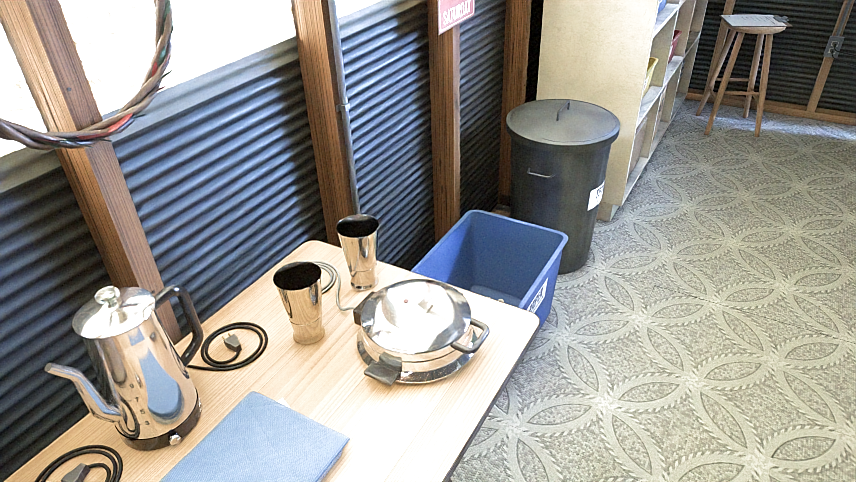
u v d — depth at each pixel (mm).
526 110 2353
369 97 1737
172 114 1170
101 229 1057
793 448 1807
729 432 1860
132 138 1116
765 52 3304
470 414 1031
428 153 2167
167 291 969
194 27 1167
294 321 1140
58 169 1008
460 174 2445
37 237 1005
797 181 3094
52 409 1116
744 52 3783
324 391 1082
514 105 2591
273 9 1328
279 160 1476
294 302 1100
